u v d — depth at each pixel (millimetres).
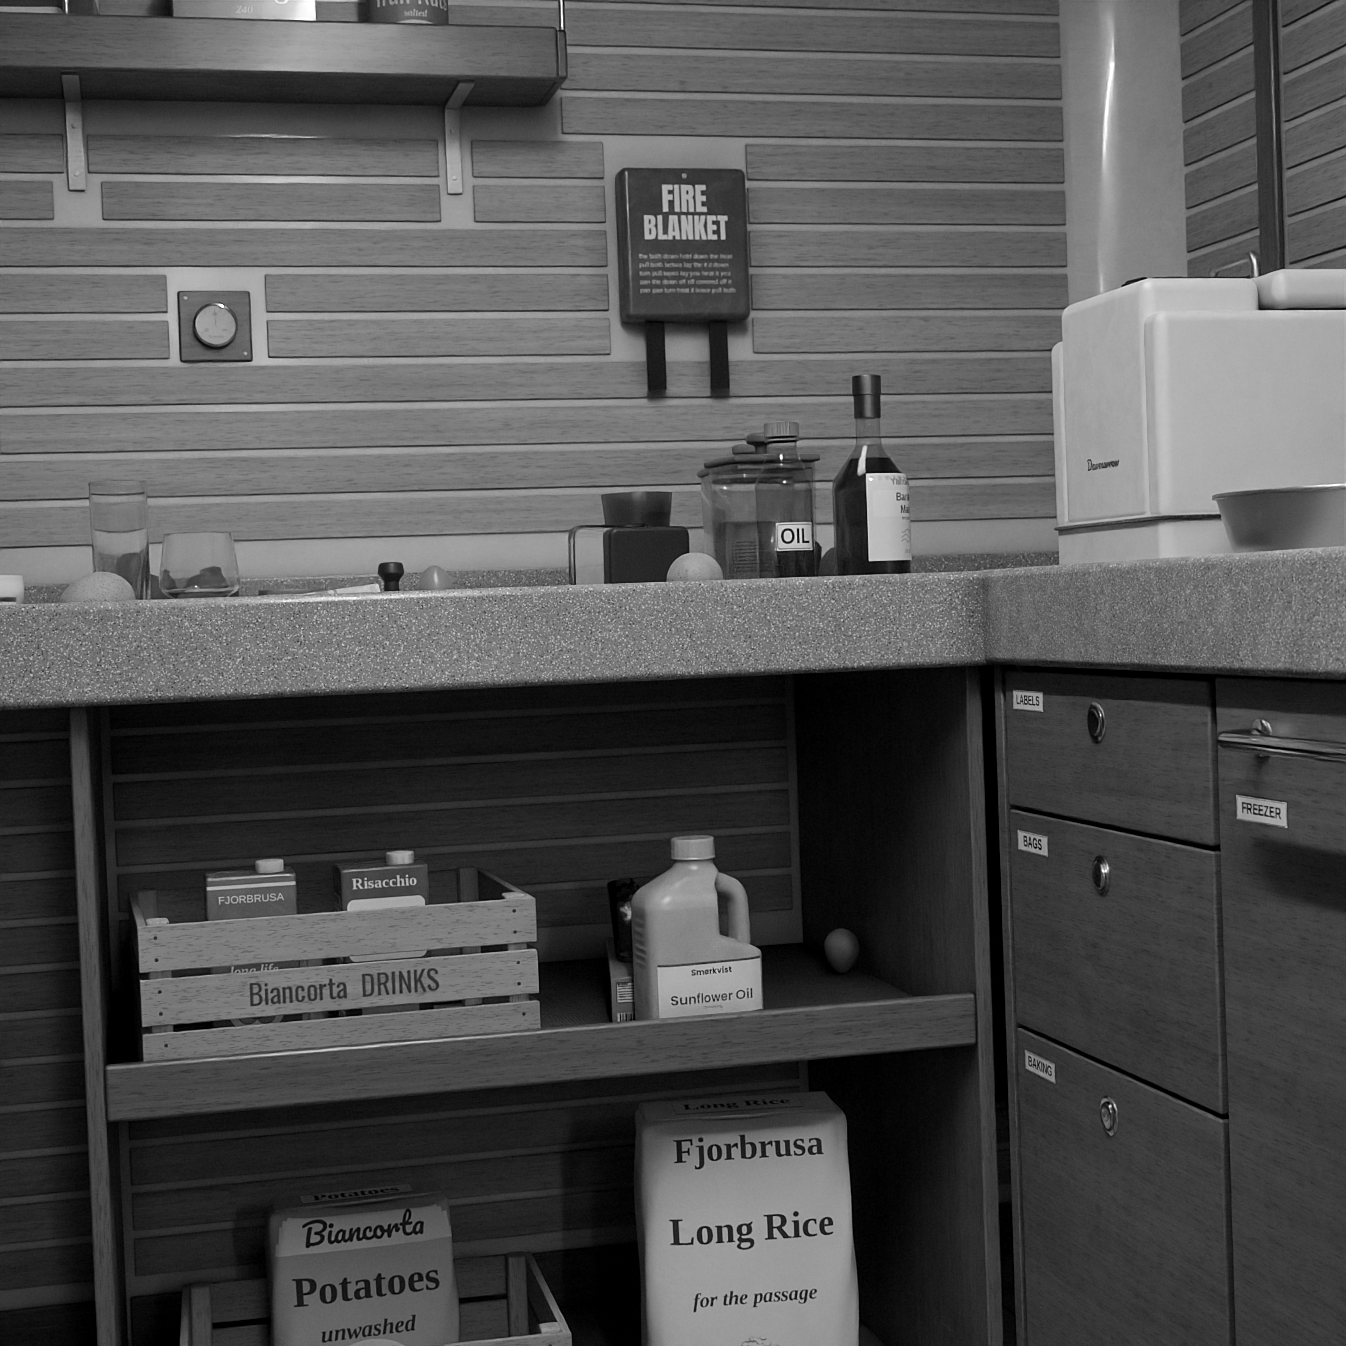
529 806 2833
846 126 2917
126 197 2697
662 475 2866
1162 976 1930
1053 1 2984
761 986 2331
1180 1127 1909
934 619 2250
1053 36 2985
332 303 2760
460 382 2800
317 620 2100
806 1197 2374
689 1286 2357
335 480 2765
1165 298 2045
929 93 2944
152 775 2722
